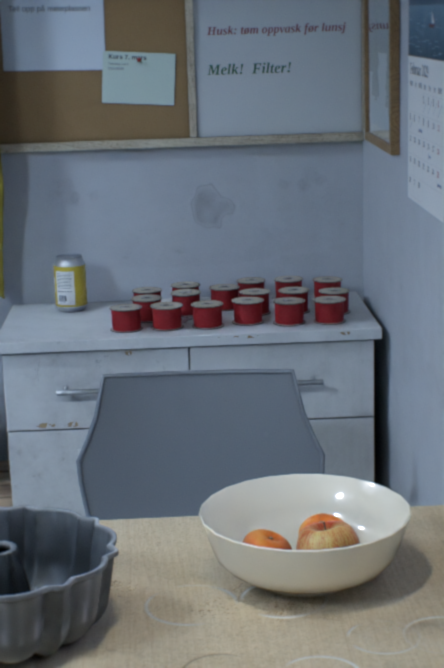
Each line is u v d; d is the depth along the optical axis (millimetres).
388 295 2574
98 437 2279
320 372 2582
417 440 2323
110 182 2831
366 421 2610
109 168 2824
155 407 2292
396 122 2369
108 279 2880
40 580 1561
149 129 2795
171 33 2750
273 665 1377
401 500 1592
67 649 1426
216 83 2778
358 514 1656
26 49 2744
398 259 2444
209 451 2302
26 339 2552
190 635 1449
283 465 2290
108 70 2760
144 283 2886
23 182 2823
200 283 2891
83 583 1382
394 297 2505
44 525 1565
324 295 2673
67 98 2772
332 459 2625
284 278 2817
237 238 2871
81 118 2783
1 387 2927
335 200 2861
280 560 1460
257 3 2744
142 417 2290
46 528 1565
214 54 2764
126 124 2790
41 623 1364
